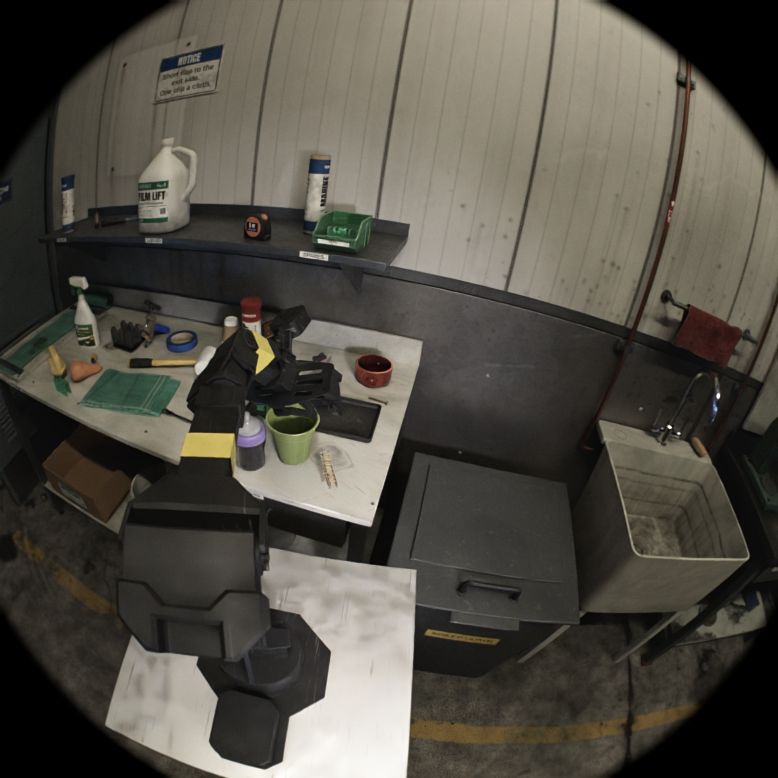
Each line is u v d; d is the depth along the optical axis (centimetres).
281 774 34.8
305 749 39.5
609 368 122.5
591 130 84.9
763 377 105.7
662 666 122.3
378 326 132.5
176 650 18.6
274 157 107.6
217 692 43.9
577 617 87.2
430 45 80.8
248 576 21.4
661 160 82.7
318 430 102.2
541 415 137.5
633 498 132.1
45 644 91.7
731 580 140.1
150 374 108.4
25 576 113.0
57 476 126.3
